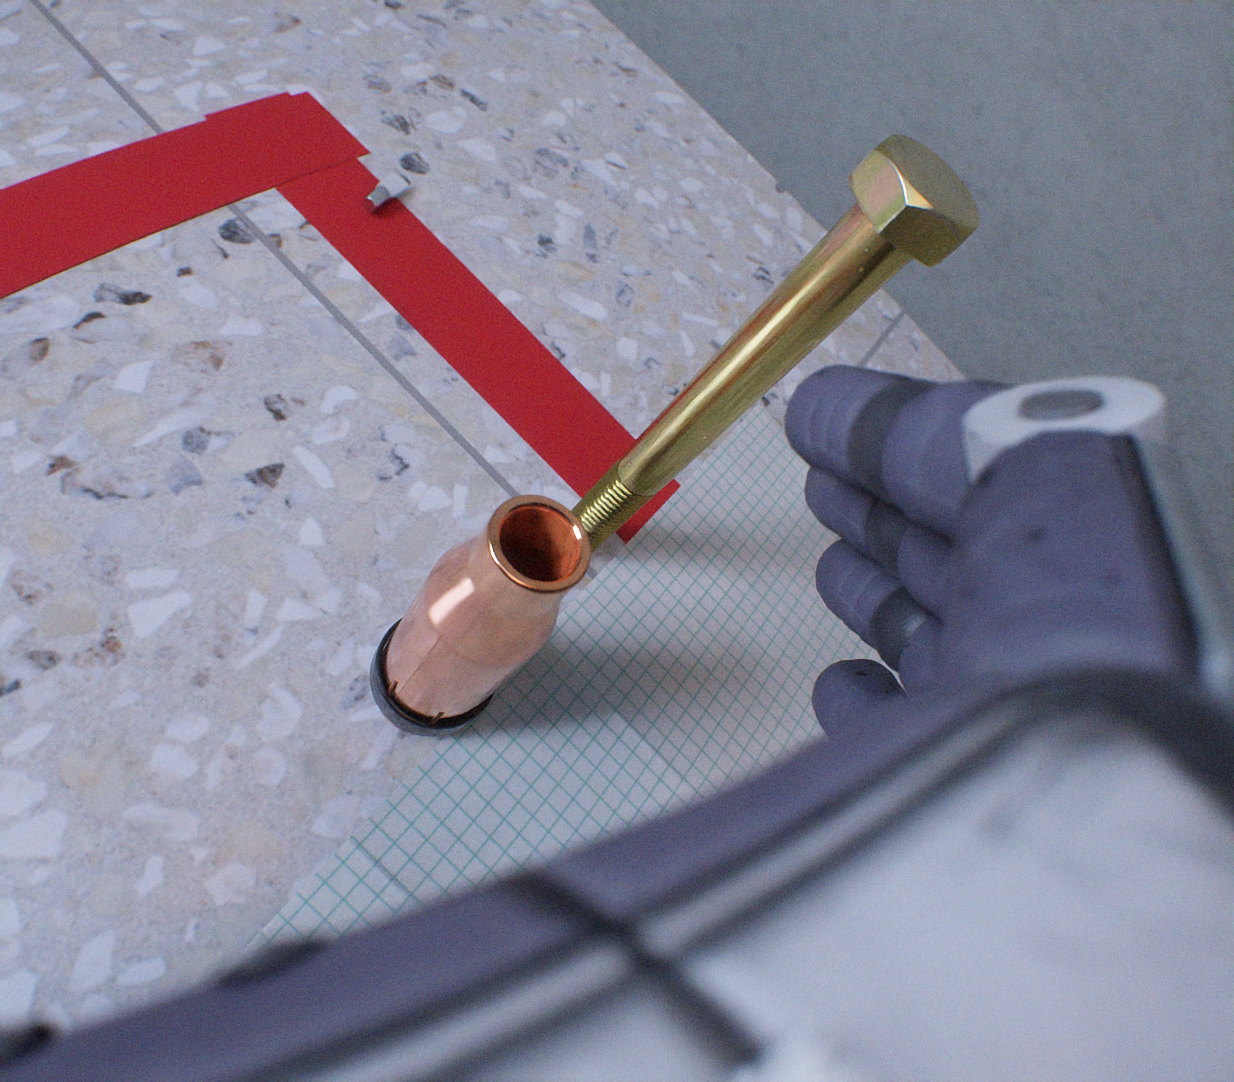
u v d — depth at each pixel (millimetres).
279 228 207
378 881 149
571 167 280
